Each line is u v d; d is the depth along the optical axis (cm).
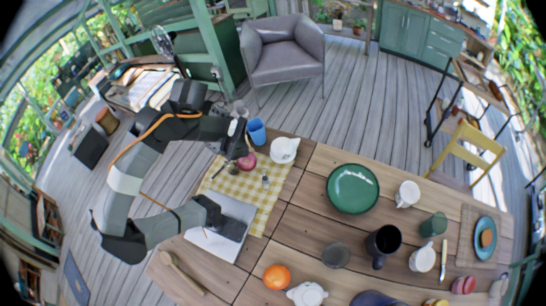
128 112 199.9
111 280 110.0
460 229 42.9
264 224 60.9
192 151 180.9
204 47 172.9
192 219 44.5
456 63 86.7
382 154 147.7
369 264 47.6
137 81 220.0
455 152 69.8
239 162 67.8
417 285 38.5
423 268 40.3
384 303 27.3
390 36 206.5
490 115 142.3
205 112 205.8
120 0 353.9
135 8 146.4
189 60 187.3
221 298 48.1
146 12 149.0
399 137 153.5
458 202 49.0
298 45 174.6
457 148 67.7
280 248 55.8
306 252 53.8
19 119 154.1
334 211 59.6
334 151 71.9
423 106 168.8
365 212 52.6
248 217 61.2
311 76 170.1
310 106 189.3
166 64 199.7
